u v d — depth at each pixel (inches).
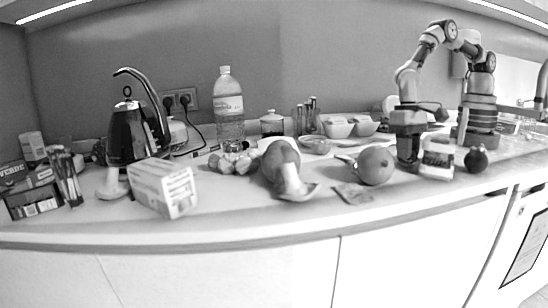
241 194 17.40
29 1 18.30
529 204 16.86
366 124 29.87
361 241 15.41
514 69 36.29
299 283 16.09
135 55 30.87
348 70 34.67
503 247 18.31
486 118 21.45
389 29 32.98
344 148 26.66
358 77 35.14
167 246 16.37
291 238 16.88
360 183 17.52
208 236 13.13
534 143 22.70
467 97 23.15
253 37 31.99
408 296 18.67
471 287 20.49
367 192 16.00
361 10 31.77
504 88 37.48
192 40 31.24
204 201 16.62
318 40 32.88
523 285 23.30
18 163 21.59
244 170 20.06
